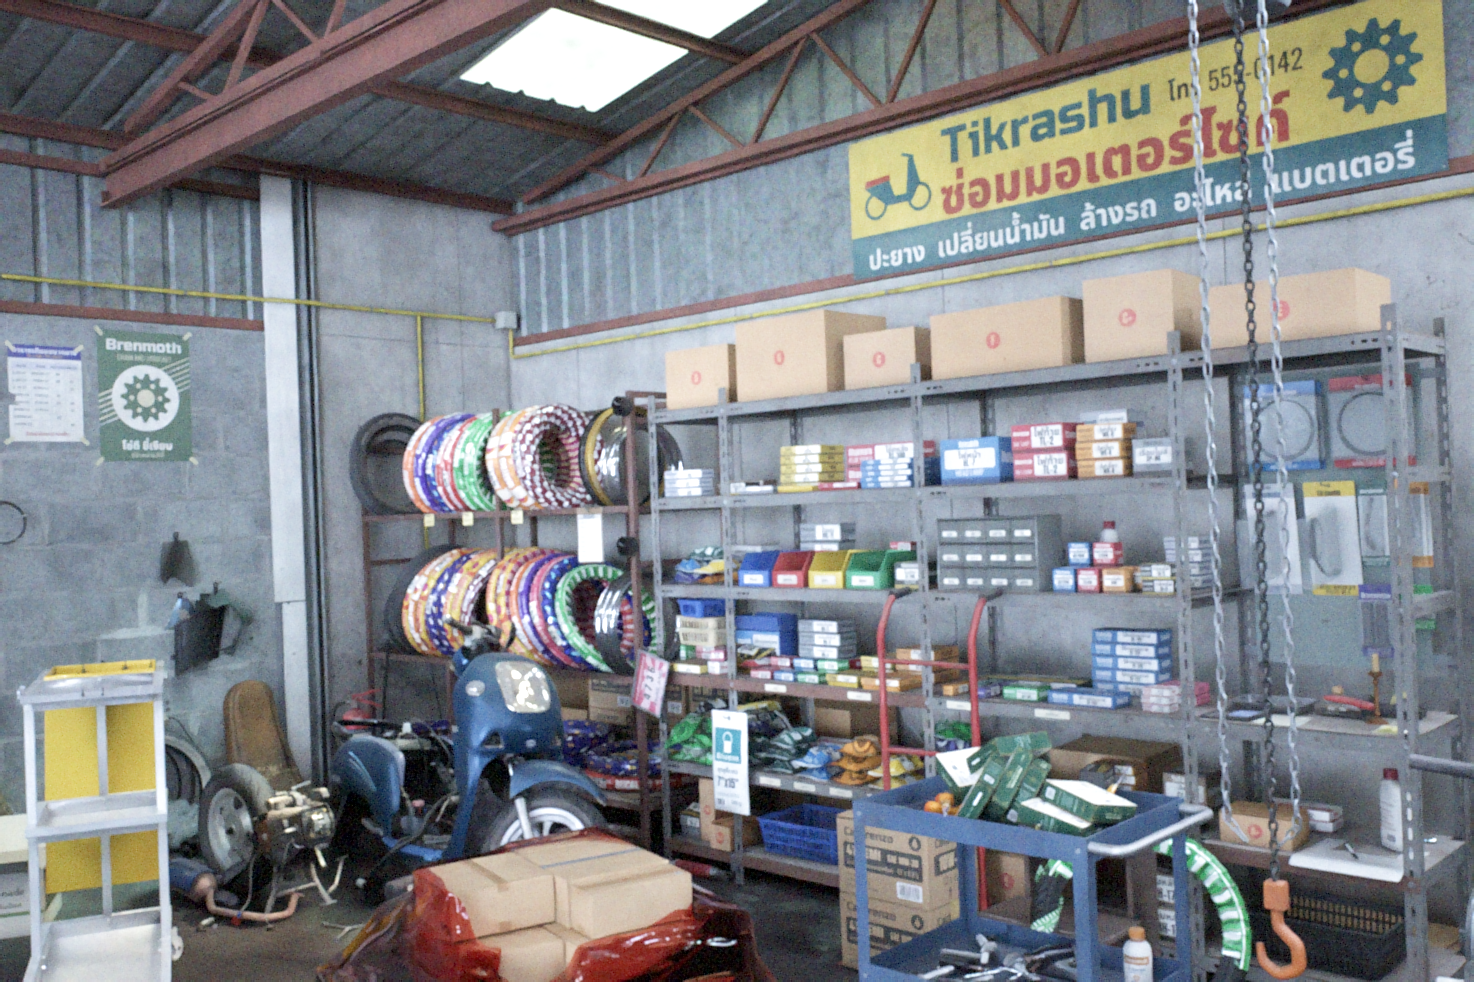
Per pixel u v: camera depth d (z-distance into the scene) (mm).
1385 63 4255
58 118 5805
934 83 5543
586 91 6353
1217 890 3477
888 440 5679
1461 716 3632
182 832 5833
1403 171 4224
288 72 4729
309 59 4566
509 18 3843
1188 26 4624
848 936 4032
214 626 6207
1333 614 3890
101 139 5940
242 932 4628
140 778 4340
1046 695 4178
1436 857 3489
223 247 6406
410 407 7075
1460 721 3632
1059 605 4027
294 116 4696
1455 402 4134
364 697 6817
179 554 6110
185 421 6185
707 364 5156
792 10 5882
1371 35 4283
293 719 6512
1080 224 5020
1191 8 4760
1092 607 3950
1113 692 4008
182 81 5348
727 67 6378
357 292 6866
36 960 3843
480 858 3188
